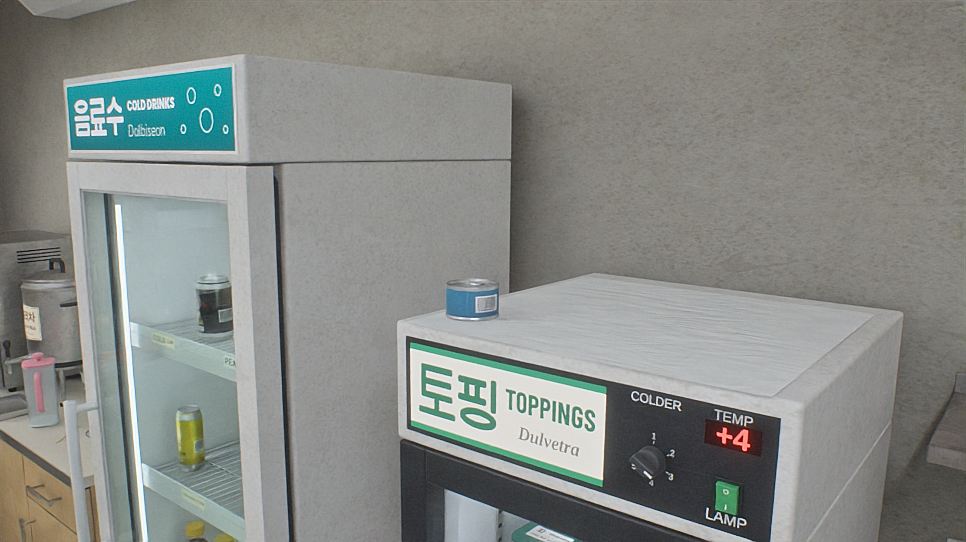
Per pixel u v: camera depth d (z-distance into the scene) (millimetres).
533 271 1663
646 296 1258
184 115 1178
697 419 801
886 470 1252
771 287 1338
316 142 1185
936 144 1146
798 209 1291
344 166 1236
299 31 2056
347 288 1271
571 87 1543
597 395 877
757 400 758
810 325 1056
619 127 1486
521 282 1687
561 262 1613
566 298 1236
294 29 2068
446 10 1723
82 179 1439
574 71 1533
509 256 1628
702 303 1204
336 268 1247
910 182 1176
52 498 2265
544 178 1613
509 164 1590
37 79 3197
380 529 1400
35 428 2449
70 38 2947
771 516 762
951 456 935
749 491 774
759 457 763
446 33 1731
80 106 1408
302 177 1172
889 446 1244
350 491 1328
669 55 1402
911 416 1217
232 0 2233
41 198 3320
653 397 831
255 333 1135
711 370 837
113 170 1352
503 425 973
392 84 1300
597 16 1485
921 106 1152
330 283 1240
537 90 1596
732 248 1374
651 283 1388
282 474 1204
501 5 1625
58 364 2636
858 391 938
